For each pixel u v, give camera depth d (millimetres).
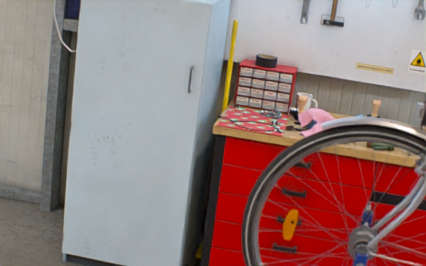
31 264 3846
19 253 3943
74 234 3841
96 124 3667
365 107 4154
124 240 3799
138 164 3681
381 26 3866
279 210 3615
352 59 3935
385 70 3919
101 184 3743
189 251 4037
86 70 3606
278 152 3543
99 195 3760
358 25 3885
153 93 3577
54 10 4108
